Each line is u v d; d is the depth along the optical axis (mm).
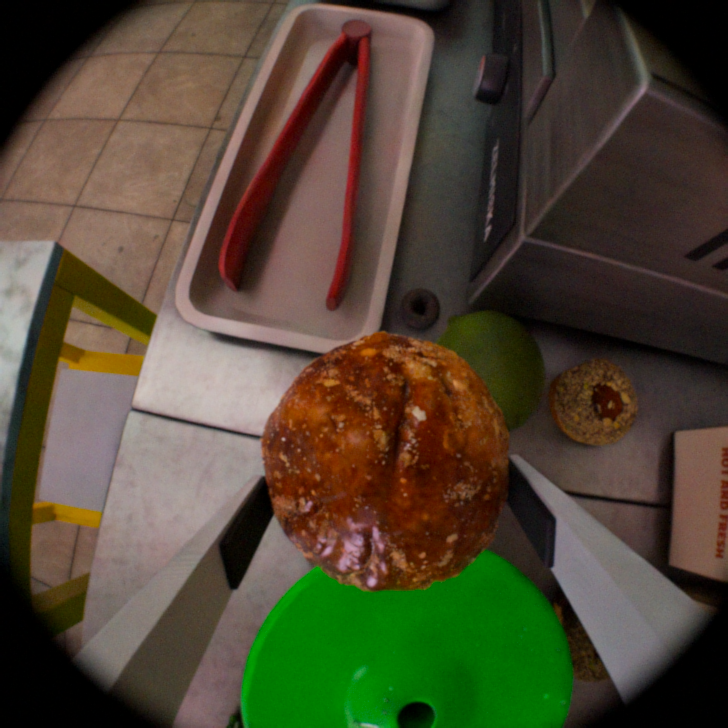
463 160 284
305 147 277
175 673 54
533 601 152
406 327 250
